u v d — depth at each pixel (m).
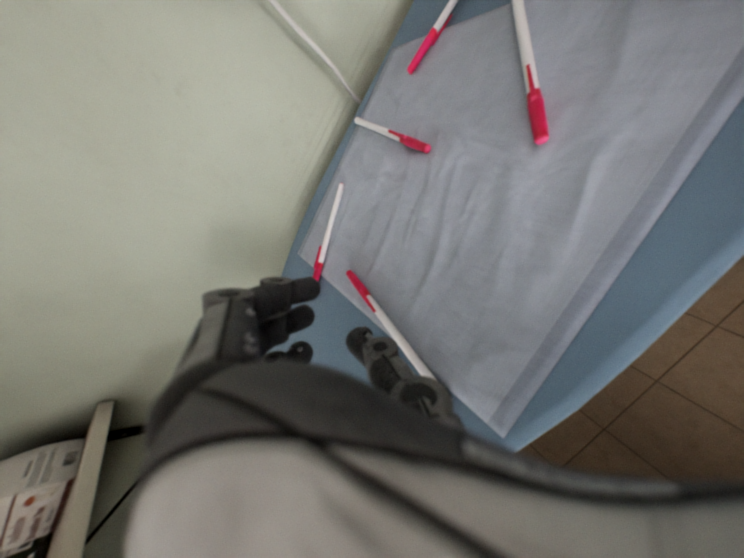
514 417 0.127
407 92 0.249
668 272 0.103
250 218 0.360
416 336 0.178
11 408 0.313
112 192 0.261
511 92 0.171
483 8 0.206
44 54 0.196
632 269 0.111
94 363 0.342
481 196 0.168
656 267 0.106
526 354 0.130
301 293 0.117
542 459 0.736
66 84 0.209
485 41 0.196
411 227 0.204
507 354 0.136
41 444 0.359
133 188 0.269
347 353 0.222
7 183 0.219
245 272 0.403
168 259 0.327
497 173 0.164
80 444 0.358
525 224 0.145
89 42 0.205
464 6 0.222
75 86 0.213
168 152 0.270
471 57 0.202
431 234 0.189
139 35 0.218
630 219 0.115
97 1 0.197
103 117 0.231
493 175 0.166
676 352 0.613
